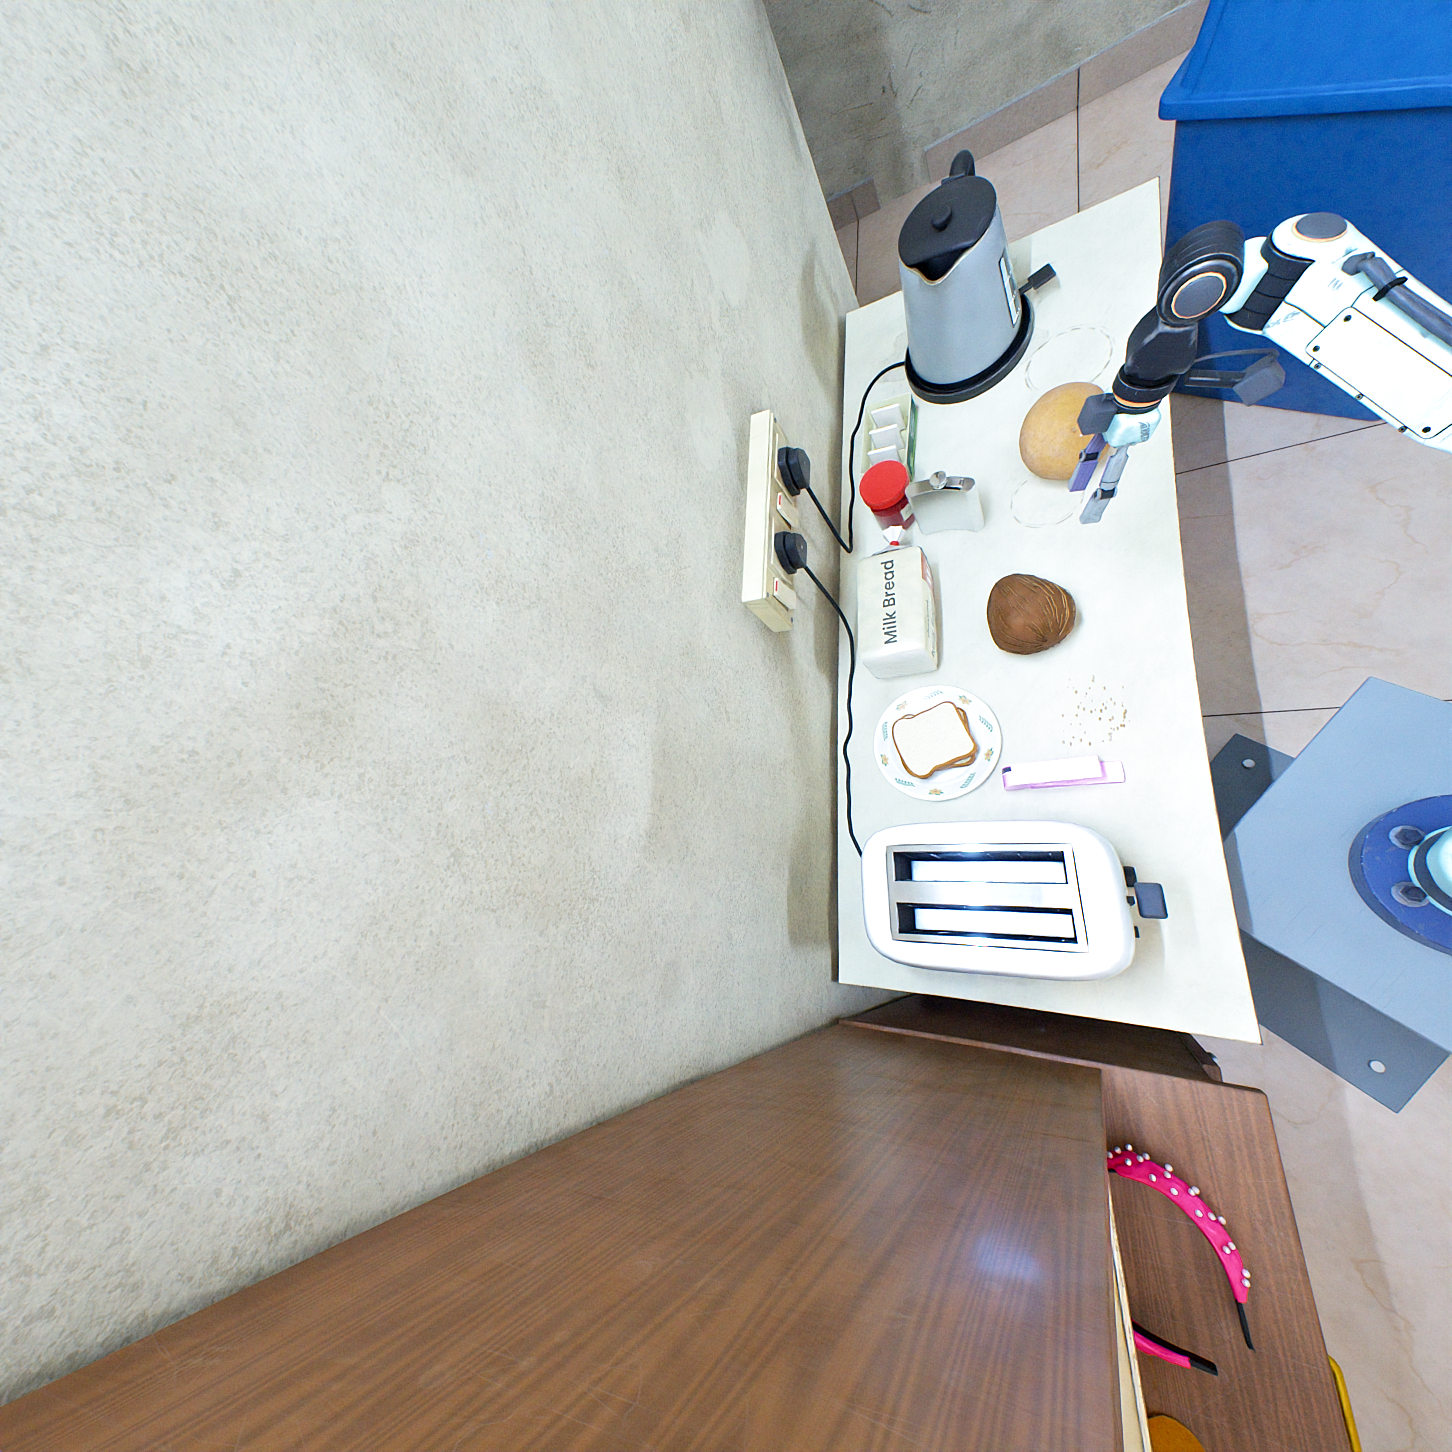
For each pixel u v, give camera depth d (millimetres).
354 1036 345
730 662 748
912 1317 284
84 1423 229
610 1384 238
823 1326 273
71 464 273
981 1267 326
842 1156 443
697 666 679
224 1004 299
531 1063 444
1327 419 1597
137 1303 276
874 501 1001
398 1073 364
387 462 385
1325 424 1596
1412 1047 1290
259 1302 284
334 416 362
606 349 583
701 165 776
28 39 283
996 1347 272
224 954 300
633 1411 228
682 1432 221
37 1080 254
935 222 902
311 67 378
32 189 276
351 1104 343
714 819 686
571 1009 480
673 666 637
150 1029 279
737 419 815
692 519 694
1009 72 2012
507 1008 429
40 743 258
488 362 460
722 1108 524
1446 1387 1212
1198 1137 748
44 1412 235
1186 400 1735
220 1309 280
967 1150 475
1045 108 2079
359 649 359
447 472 420
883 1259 324
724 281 809
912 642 918
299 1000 324
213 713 301
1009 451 1032
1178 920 799
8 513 258
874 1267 317
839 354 1234
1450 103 1033
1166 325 571
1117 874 680
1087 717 890
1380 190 1175
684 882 625
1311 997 1355
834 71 2011
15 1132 250
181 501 300
